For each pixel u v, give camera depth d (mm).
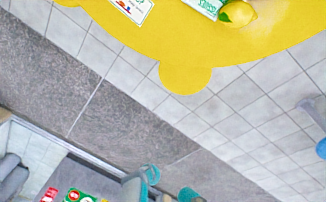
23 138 2439
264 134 1620
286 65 1182
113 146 2181
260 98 1381
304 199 2216
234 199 2534
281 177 2001
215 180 2287
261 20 403
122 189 113
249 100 1410
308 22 390
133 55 1329
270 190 2216
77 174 2325
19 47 1460
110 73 1473
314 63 1143
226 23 382
